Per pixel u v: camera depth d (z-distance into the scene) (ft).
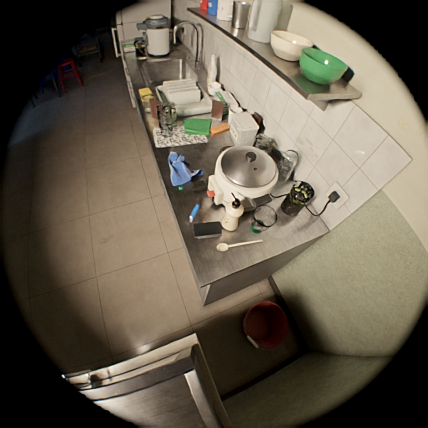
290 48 1.776
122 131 7.750
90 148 7.105
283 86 2.779
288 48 1.783
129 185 6.423
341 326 3.059
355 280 2.587
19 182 5.994
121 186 6.368
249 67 3.353
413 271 1.775
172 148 3.308
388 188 1.864
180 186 2.862
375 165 1.915
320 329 3.651
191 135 3.518
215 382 3.997
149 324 4.466
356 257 2.485
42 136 7.240
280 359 4.359
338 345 3.228
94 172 6.546
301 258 3.668
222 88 4.553
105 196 6.108
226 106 3.837
